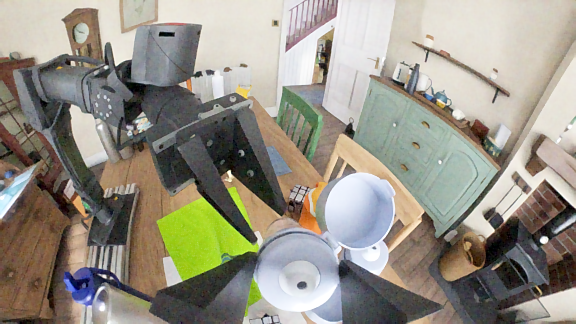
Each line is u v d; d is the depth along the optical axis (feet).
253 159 0.531
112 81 0.351
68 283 0.250
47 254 1.430
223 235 1.414
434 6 2.960
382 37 5.019
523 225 1.971
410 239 4.171
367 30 5.433
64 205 2.843
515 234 1.965
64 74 0.297
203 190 0.535
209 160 0.415
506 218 2.192
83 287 0.325
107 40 2.775
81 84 0.342
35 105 0.259
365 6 4.878
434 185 4.111
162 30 0.339
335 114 8.767
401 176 5.167
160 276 1.096
